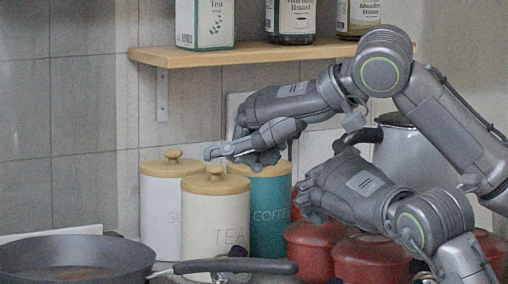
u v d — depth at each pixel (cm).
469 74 248.5
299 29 214.0
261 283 195.5
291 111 174.0
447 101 171.5
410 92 170.3
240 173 205.5
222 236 193.7
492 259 184.3
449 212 158.4
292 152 229.7
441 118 171.5
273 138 174.7
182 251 197.4
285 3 213.1
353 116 165.1
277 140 175.0
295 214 214.0
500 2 249.6
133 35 210.3
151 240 206.2
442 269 158.4
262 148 175.3
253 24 221.4
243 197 194.6
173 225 204.7
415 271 199.9
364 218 167.9
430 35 242.1
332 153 234.1
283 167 206.4
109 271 196.0
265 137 174.7
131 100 212.1
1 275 180.1
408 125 199.2
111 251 198.2
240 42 218.2
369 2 220.0
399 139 199.9
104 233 209.6
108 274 194.5
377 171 172.4
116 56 209.4
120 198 214.0
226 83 220.6
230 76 220.8
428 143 199.2
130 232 216.0
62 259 198.6
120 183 213.6
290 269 175.7
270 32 215.5
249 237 198.3
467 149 173.0
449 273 157.6
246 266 177.3
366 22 220.5
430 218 157.1
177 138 217.6
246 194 195.3
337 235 190.0
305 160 231.4
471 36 247.2
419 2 239.6
